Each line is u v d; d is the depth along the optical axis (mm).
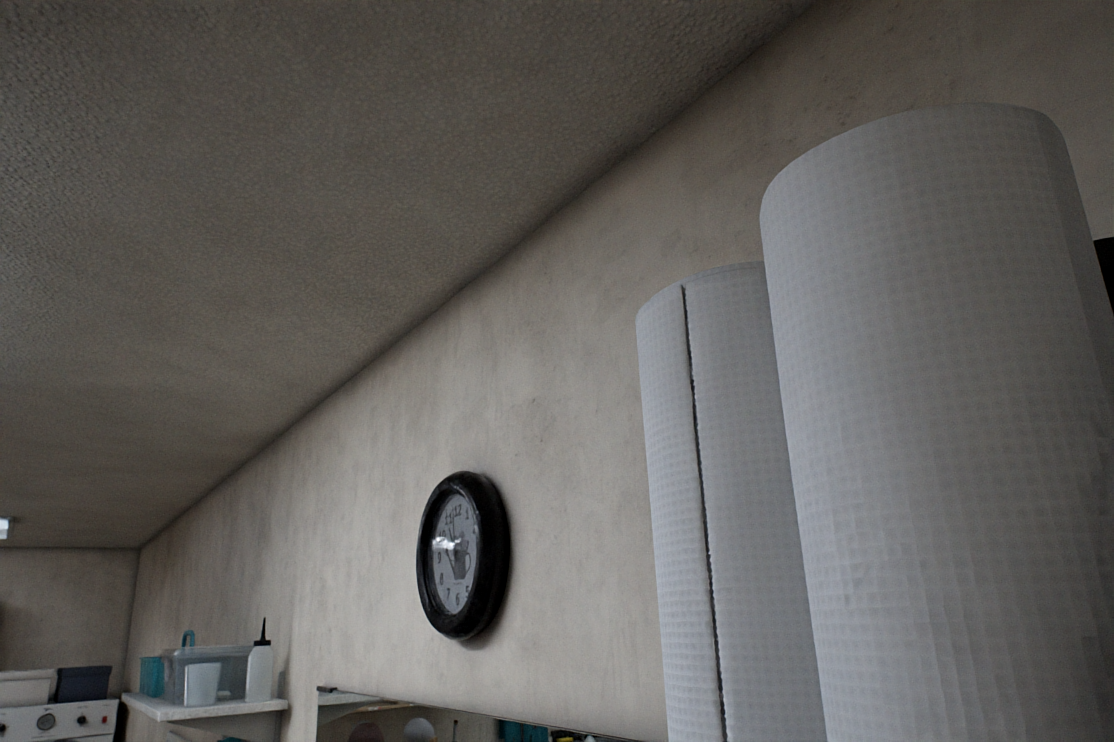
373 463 1545
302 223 1068
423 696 1208
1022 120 271
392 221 1071
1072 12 522
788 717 323
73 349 1504
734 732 333
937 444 242
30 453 2323
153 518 3698
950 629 229
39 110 825
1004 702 218
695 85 820
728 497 357
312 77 788
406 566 1335
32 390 1741
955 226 258
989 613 225
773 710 326
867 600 248
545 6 708
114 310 1332
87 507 3313
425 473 1321
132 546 4800
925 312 254
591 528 896
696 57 779
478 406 1186
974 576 229
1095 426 237
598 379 926
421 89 810
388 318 1408
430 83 802
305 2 694
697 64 789
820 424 274
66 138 872
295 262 1181
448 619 1086
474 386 1207
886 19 647
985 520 231
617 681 820
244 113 839
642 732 777
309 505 1884
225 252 1142
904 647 236
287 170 944
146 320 1379
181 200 1002
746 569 345
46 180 950
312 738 1623
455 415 1252
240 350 1541
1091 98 504
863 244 270
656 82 813
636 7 713
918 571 237
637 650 800
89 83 787
